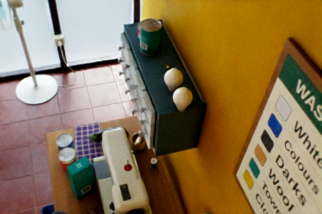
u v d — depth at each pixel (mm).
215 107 1072
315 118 617
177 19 1252
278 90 710
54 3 2713
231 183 1064
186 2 1138
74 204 1565
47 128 2774
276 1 683
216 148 1128
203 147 1244
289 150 712
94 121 2843
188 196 1554
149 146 1257
